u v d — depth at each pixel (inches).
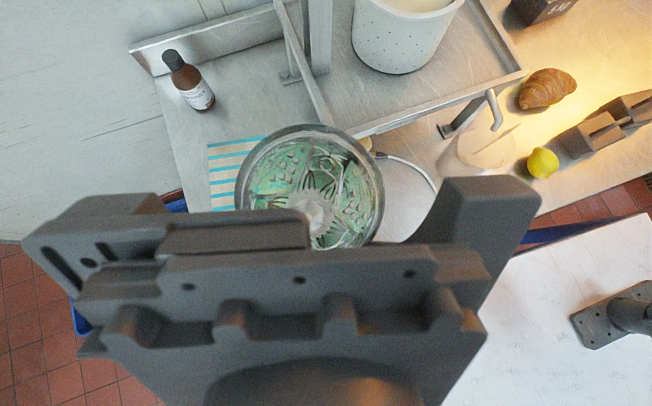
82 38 20.58
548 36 25.26
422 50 14.96
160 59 22.95
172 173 44.66
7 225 41.68
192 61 24.24
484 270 1.99
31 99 23.75
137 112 29.51
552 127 23.27
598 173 22.36
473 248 2.75
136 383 48.05
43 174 33.57
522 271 21.49
